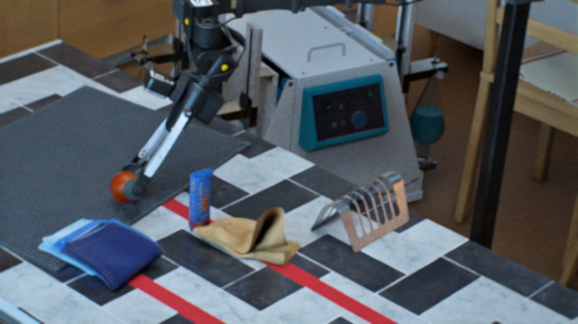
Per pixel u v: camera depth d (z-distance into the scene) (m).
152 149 2.707
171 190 2.770
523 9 2.912
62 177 2.781
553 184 4.458
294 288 2.526
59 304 2.434
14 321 2.461
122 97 3.089
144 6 4.853
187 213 2.710
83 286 2.483
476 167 4.151
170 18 4.968
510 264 2.643
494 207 3.123
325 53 4.018
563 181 4.479
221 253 2.603
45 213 2.667
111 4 4.736
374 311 2.484
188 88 2.634
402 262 2.622
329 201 2.786
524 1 2.879
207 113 2.648
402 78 4.110
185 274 2.538
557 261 4.085
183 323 2.414
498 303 2.533
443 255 2.652
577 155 4.629
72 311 2.419
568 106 3.880
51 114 2.994
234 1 2.678
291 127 3.931
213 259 2.584
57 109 3.014
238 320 2.433
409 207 4.276
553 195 4.400
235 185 2.811
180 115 2.633
